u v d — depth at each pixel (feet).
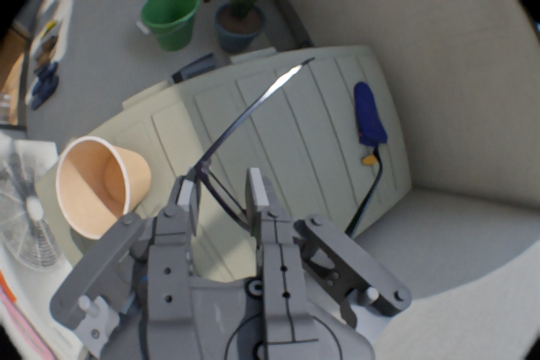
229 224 1.118
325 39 2.391
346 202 1.389
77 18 1.287
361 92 1.316
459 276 0.821
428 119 1.646
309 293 1.466
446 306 0.708
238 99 1.058
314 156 1.253
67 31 1.271
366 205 0.495
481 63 0.725
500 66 0.532
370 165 1.447
